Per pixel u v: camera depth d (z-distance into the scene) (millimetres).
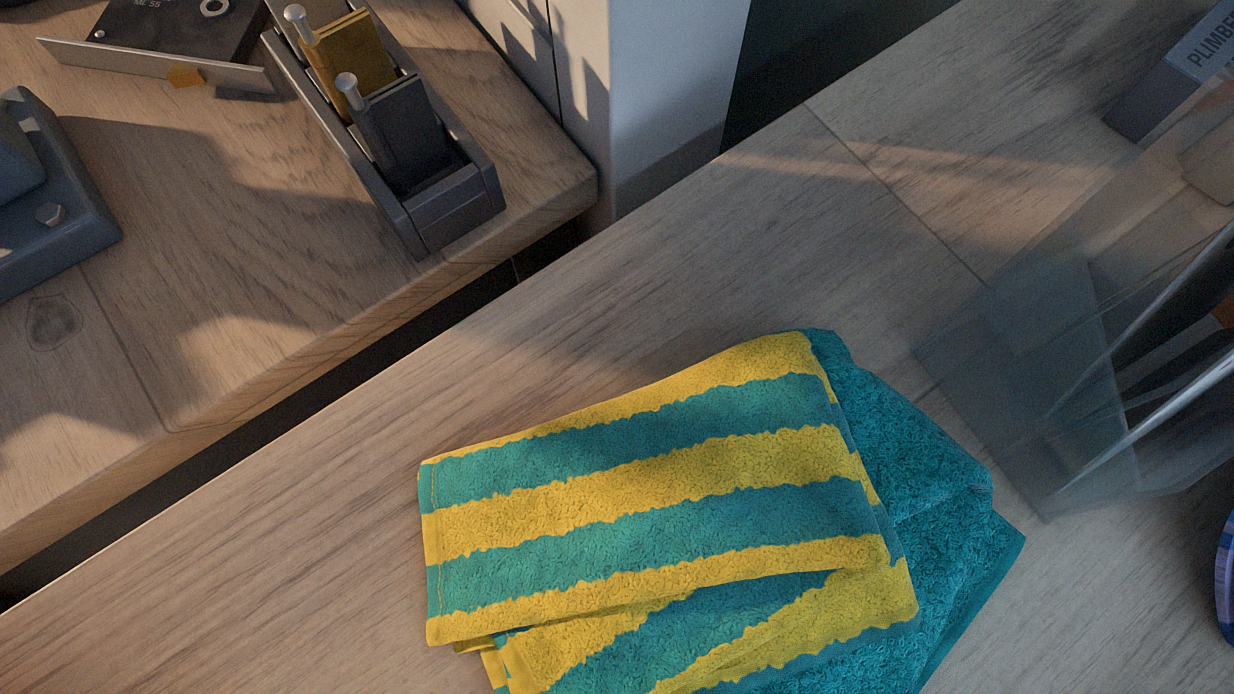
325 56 380
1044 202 394
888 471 299
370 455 341
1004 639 315
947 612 301
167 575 321
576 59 405
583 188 476
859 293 373
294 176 465
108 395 412
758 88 679
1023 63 428
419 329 621
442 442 343
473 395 351
